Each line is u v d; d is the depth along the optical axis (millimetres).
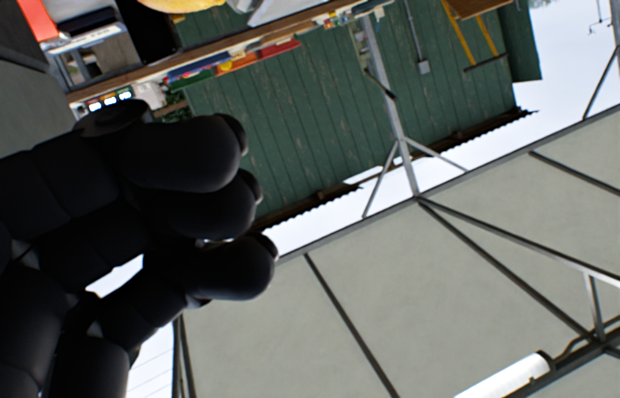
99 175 63
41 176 61
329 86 4030
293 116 3994
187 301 86
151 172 62
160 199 74
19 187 60
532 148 3279
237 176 74
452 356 2092
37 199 61
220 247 81
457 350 2109
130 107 68
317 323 2478
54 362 74
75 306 81
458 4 2643
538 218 2729
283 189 4096
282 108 3955
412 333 2258
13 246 63
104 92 1781
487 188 3100
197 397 2268
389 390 1994
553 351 1987
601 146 3162
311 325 2473
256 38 1909
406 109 4273
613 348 1871
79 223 73
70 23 537
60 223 65
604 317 2065
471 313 2269
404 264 2695
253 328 2568
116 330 78
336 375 2167
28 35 293
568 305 2164
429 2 4135
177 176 60
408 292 2490
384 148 4289
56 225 65
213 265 78
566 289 2247
